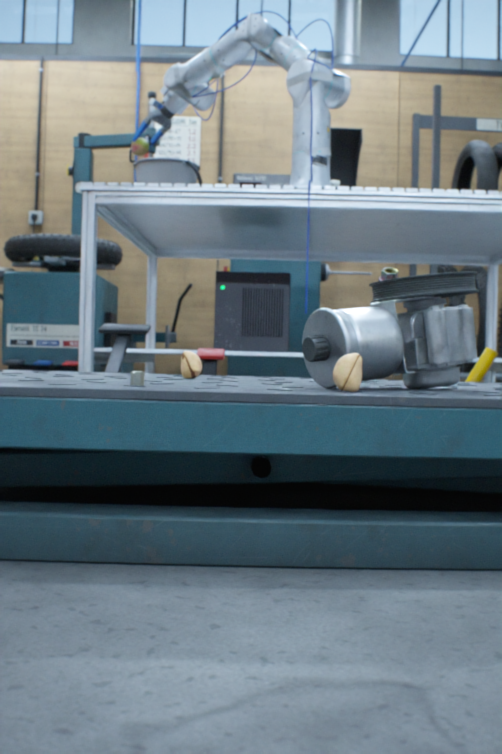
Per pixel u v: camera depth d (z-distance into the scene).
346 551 0.737
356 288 4.851
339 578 0.708
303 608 0.620
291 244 3.347
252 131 4.817
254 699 0.449
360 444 0.700
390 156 4.838
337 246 3.367
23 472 0.793
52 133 4.793
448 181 4.848
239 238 3.217
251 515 0.754
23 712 0.421
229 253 3.570
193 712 0.430
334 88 2.372
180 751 0.385
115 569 0.718
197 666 0.496
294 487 1.209
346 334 0.790
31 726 0.405
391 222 2.743
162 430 0.696
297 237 3.149
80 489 0.950
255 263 3.997
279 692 0.459
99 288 3.928
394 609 0.621
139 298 4.825
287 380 1.107
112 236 4.814
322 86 2.336
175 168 2.924
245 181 4.355
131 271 4.820
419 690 0.466
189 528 0.733
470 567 0.740
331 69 2.358
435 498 1.139
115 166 4.805
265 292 2.785
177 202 2.326
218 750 0.387
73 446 0.695
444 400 0.701
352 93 4.825
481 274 4.223
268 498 1.108
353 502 1.093
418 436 0.701
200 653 0.518
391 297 0.857
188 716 0.425
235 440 0.698
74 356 3.849
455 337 0.852
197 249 3.566
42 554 0.731
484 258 3.522
